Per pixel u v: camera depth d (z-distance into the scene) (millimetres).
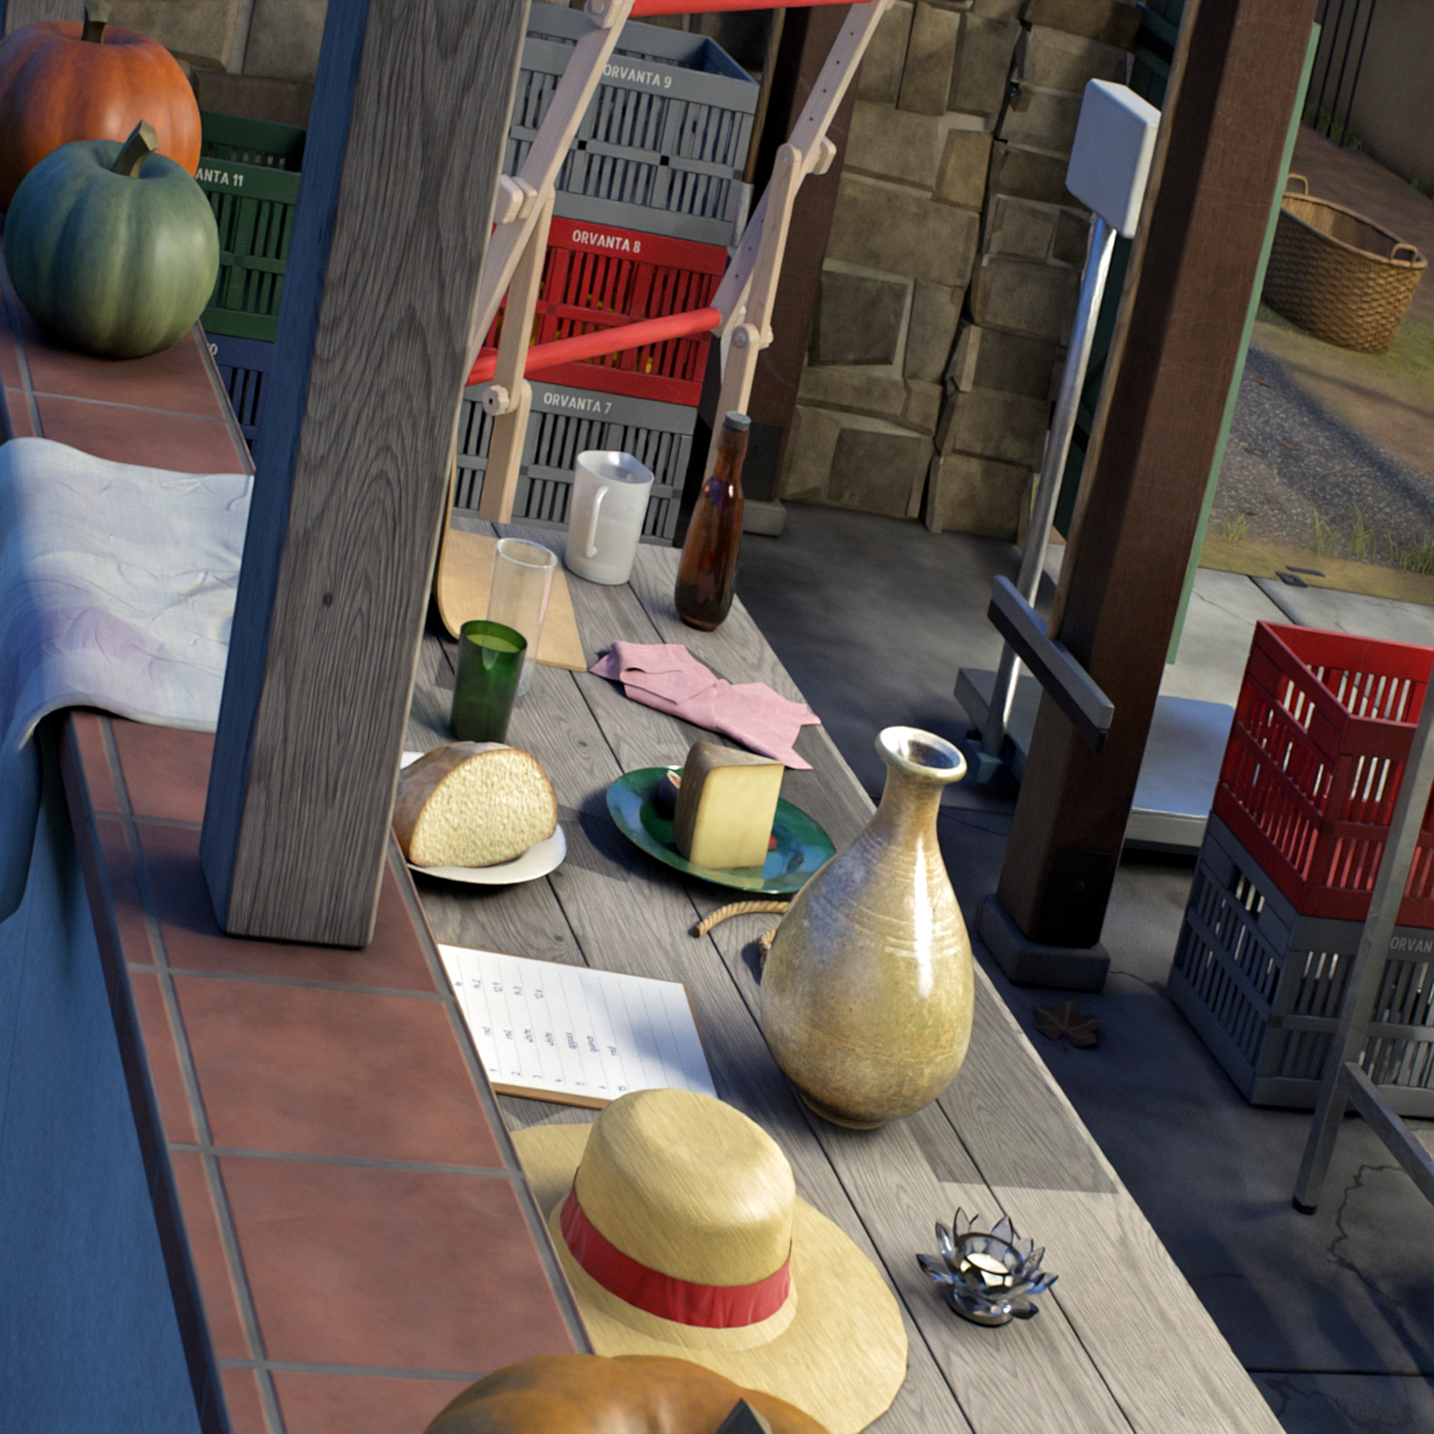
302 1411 1684
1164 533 4836
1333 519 7813
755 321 5022
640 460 6165
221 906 2115
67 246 2992
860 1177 2638
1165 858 5632
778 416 6501
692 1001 2828
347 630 2069
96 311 3003
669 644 3551
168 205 3026
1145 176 5219
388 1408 1708
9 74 3265
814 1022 2637
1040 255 6760
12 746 2358
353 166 1966
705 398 6542
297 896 2122
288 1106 1954
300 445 2018
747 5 4501
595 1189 2353
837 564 6539
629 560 3689
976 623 6448
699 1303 2323
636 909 2968
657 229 6011
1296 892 4762
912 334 6771
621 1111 2388
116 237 2991
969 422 6843
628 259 6014
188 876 2182
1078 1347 2489
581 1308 2330
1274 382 8865
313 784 2099
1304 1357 4233
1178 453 4796
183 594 2596
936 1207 2627
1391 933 4469
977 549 6864
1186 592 6293
